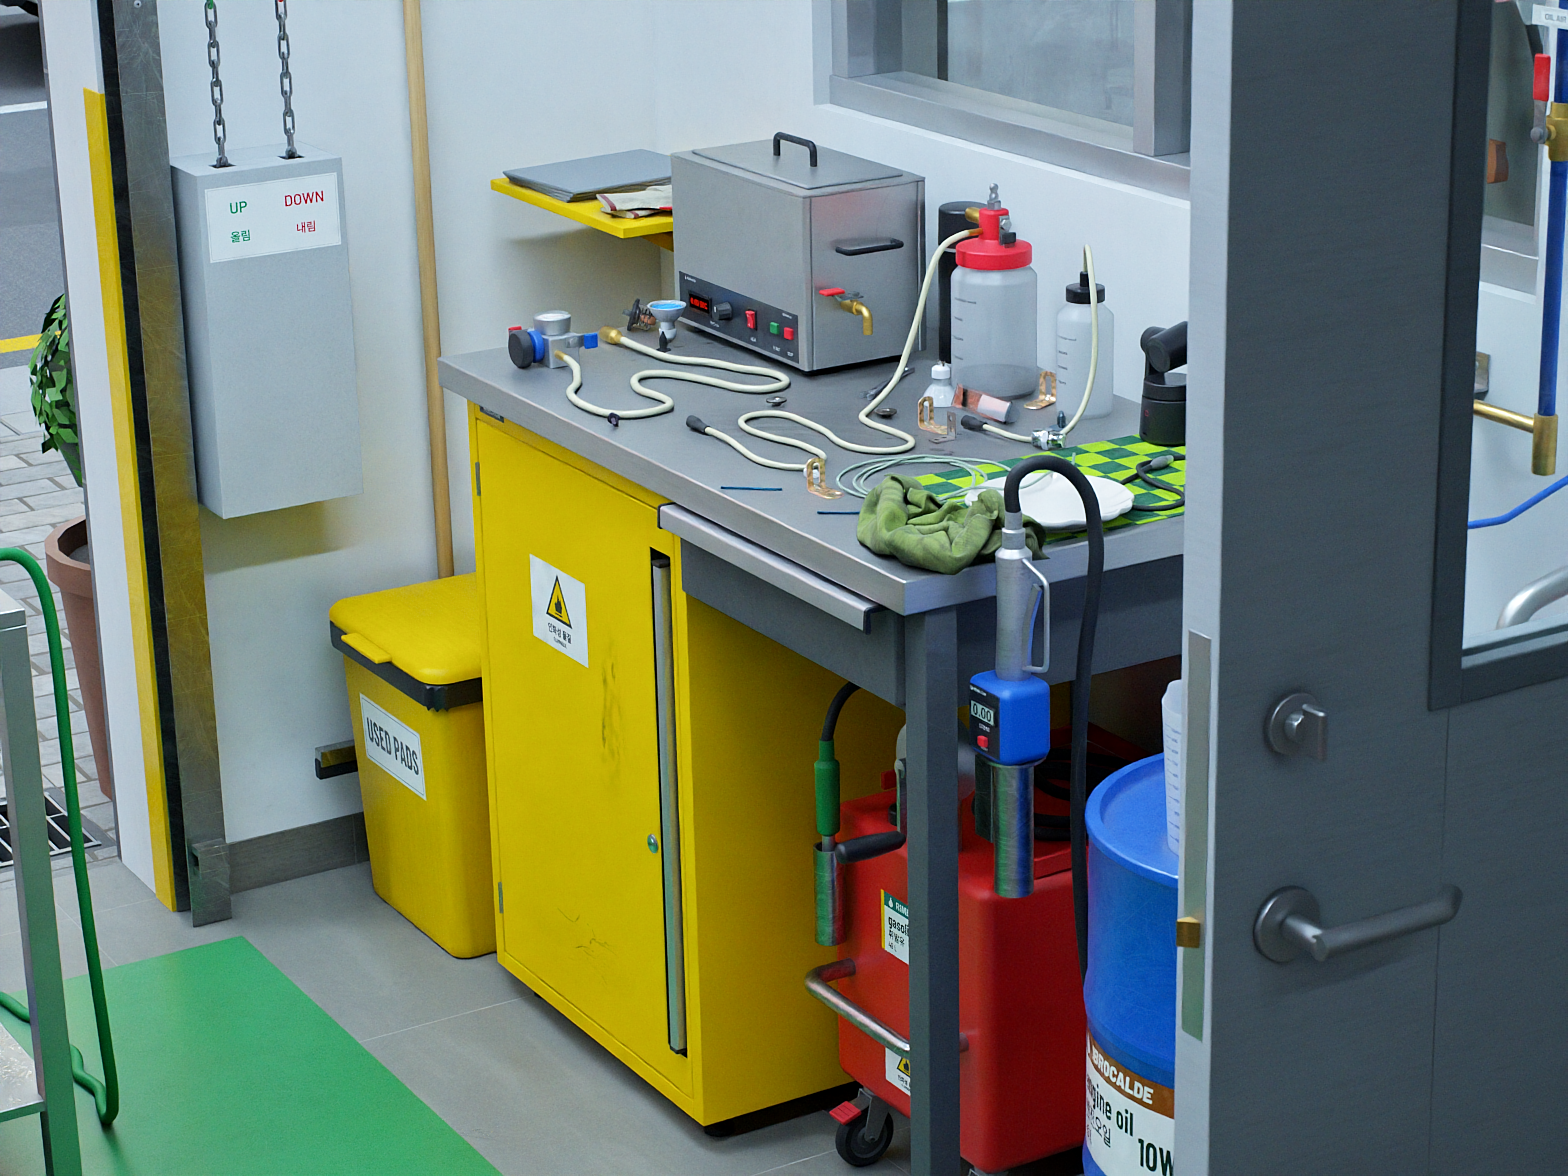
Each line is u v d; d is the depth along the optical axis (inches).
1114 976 126.37
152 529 181.44
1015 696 131.65
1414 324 87.15
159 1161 160.35
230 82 177.83
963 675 135.52
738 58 182.44
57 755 212.39
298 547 187.30
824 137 176.10
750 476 145.43
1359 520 87.98
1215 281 83.81
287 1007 176.30
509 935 175.44
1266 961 90.52
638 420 154.48
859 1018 149.21
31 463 276.81
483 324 189.69
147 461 180.23
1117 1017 126.68
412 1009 175.82
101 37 172.59
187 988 178.80
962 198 165.70
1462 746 92.29
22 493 268.46
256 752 189.36
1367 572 88.63
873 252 159.35
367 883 191.80
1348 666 89.19
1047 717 132.78
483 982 178.79
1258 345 84.54
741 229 163.20
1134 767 132.34
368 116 182.55
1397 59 84.44
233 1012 175.87
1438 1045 95.01
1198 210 83.88
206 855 184.44
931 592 132.04
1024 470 130.18
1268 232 83.73
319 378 178.89
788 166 163.12
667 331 167.38
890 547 132.07
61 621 237.73
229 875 190.32
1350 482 87.45
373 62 181.85
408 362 187.83
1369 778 90.72
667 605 152.21
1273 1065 91.73
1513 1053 96.79
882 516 132.98
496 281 189.40
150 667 183.79
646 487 149.07
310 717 190.58
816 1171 158.07
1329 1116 93.44
